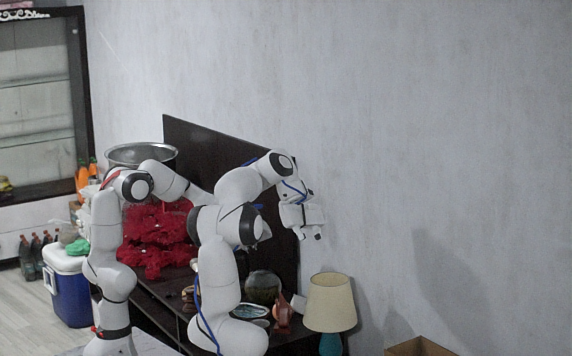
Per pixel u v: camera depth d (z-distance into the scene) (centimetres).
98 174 486.6
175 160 410.2
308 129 299.5
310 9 284.5
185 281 331.2
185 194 292.8
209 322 216.3
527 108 204.8
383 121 259.4
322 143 292.9
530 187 208.6
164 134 417.9
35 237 506.2
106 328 270.4
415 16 236.7
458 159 231.6
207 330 217.7
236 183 217.6
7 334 424.0
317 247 308.3
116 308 268.0
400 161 255.4
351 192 282.2
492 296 228.2
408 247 259.2
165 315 330.9
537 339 214.7
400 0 241.3
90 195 379.3
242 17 328.6
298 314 296.1
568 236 199.6
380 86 257.6
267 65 317.6
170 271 342.8
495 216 222.1
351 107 273.4
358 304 290.2
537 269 211.0
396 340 273.3
